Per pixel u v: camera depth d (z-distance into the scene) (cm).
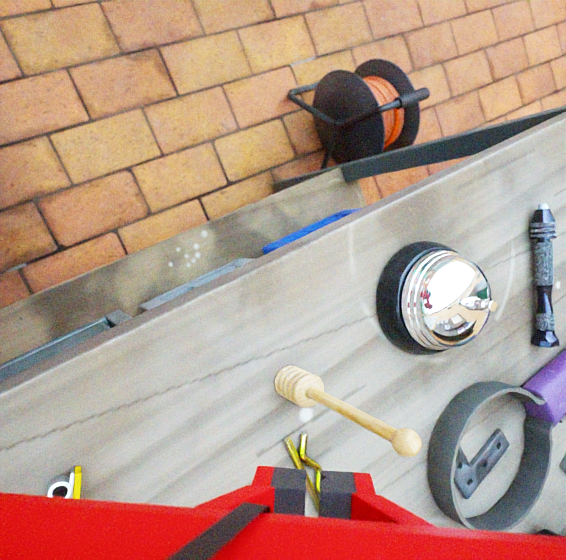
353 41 134.1
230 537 7.7
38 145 98.1
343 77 107.5
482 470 37.9
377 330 32.9
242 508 9.5
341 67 132.6
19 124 96.4
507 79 165.1
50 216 99.7
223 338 27.6
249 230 88.3
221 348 27.5
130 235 107.5
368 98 104.1
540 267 39.4
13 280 96.9
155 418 25.9
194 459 27.0
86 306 75.5
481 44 158.4
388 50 140.2
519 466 40.8
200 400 27.1
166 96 110.2
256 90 120.7
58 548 8.0
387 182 141.8
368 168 90.5
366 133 109.4
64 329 74.1
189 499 27.0
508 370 39.6
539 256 39.4
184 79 112.0
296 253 29.7
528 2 169.1
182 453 26.7
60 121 99.9
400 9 141.7
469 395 35.9
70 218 101.5
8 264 96.4
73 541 8.2
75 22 100.5
